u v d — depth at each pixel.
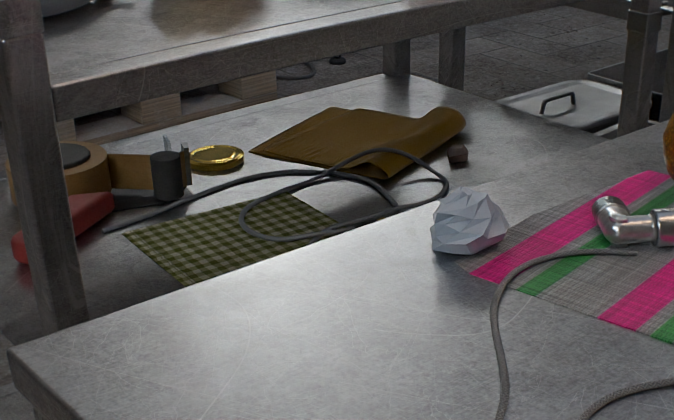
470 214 0.618
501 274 0.613
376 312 0.576
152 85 0.788
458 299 0.588
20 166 0.751
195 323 0.566
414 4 0.931
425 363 0.531
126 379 0.518
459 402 0.500
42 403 0.525
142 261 1.083
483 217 0.620
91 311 0.991
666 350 0.538
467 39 3.086
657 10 1.386
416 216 0.684
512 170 1.287
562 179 0.736
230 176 1.280
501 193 0.715
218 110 2.519
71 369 0.526
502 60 2.895
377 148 1.280
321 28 0.866
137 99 0.784
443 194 1.218
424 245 0.647
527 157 1.325
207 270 1.062
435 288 0.599
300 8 0.922
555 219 0.678
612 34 3.136
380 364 0.530
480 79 2.744
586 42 3.056
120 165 1.217
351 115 1.448
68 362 0.532
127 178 1.225
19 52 0.708
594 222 0.674
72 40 0.843
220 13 0.911
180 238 1.128
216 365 0.530
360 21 0.888
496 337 0.545
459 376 0.520
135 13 0.918
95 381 0.516
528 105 1.845
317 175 1.263
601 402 0.493
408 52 1.620
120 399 0.503
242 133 1.411
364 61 2.895
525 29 3.184
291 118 1.461
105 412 0.493
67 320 0.822
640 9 1.382
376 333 0.557
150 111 2.402
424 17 0.931
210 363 0.531
